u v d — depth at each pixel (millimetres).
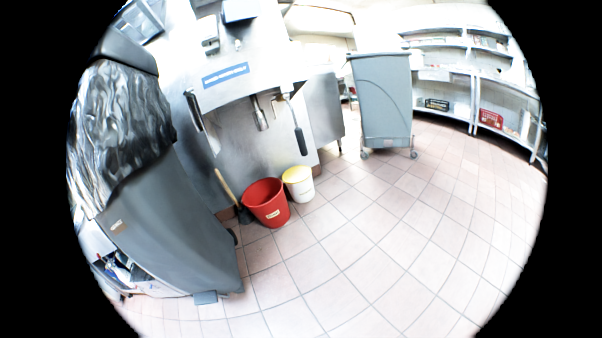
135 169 148
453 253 293
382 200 751
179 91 488
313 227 726
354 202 808
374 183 898
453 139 1023
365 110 955
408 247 451
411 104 776
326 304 350
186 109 550
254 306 358
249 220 833
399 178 862
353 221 692
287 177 879
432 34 933
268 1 465
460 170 658
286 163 978
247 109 733
